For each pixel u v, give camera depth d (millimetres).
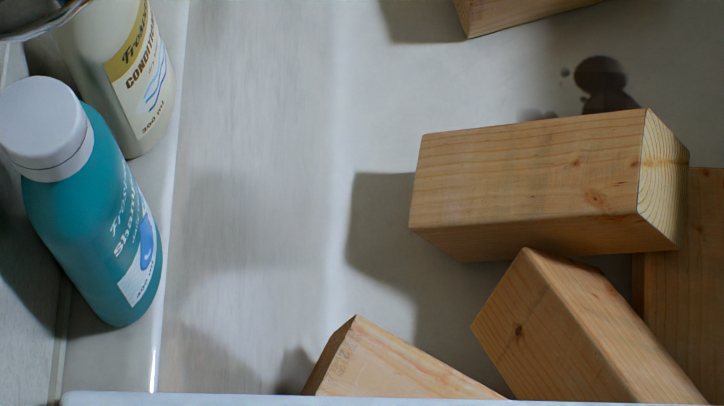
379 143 1318
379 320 1259
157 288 825
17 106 646
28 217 697
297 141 1253
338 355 1103
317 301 1251
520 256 1170
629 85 1333
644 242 1158
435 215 1200
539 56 1347
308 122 1283
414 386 1111
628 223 1124
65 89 648
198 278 916
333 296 1260
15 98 648
